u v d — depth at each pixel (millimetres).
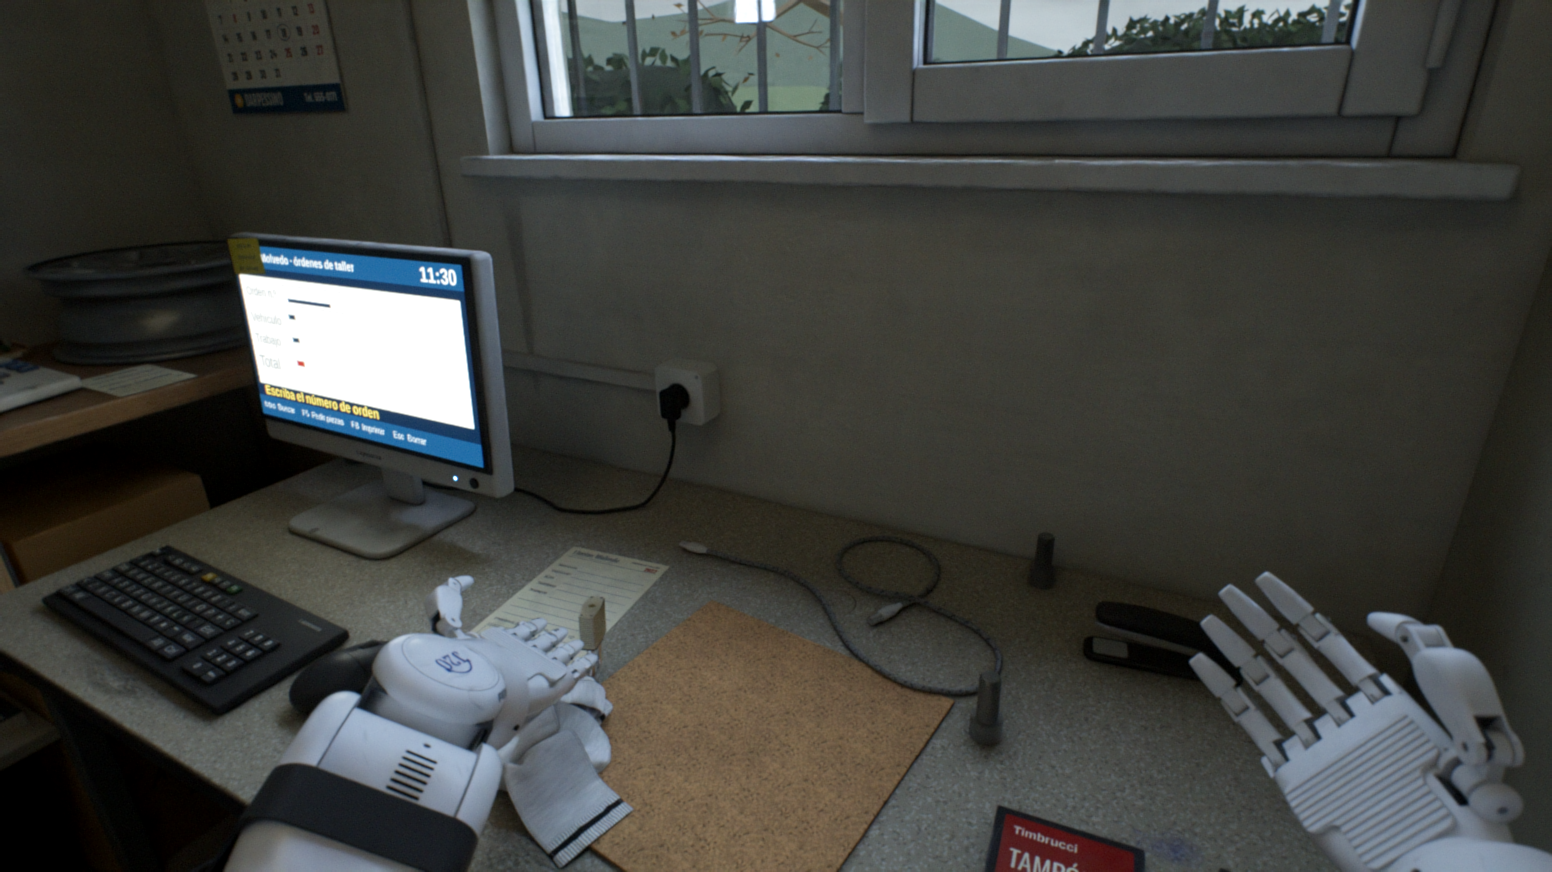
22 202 1377
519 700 522
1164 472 904
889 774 681
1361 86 727
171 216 1580
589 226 1174
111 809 1072
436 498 1181
